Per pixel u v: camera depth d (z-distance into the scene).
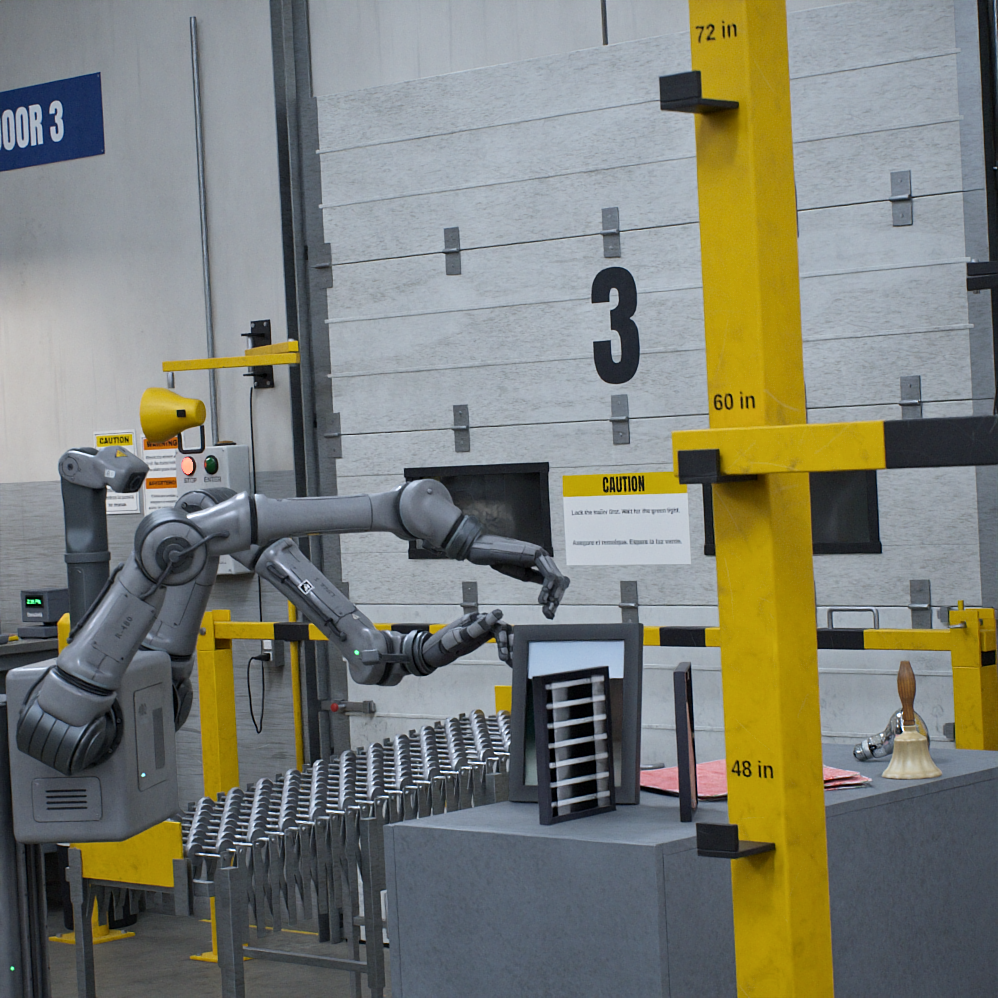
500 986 3.444
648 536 7.710
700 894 3.324
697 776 3.795
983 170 6.860
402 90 8.276
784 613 2.250
